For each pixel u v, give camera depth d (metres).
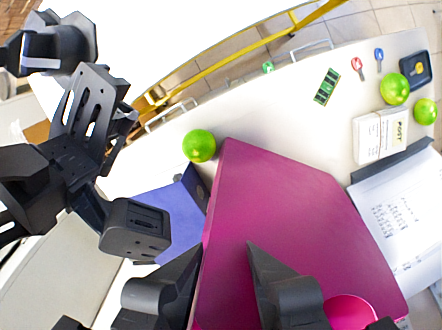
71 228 0.645
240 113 0.317
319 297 0.054
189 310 0.090
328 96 0.280
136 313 0.056
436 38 0.610
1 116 0.688
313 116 0.304
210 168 0.379
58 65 0.262
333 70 0.258
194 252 0.113
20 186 0.062
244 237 0.146
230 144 0.312
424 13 0.549
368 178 0.340
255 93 0.297
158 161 0.384
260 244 0.142
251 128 0.329
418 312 0.157
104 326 0.482
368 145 0.284
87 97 0.114
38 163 0.068
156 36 0.304
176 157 0.374
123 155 0.386
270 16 0.272
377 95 0.262
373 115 0.265
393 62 0.222
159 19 0.286
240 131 0.334
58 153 0.099
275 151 0.346
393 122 0.253
